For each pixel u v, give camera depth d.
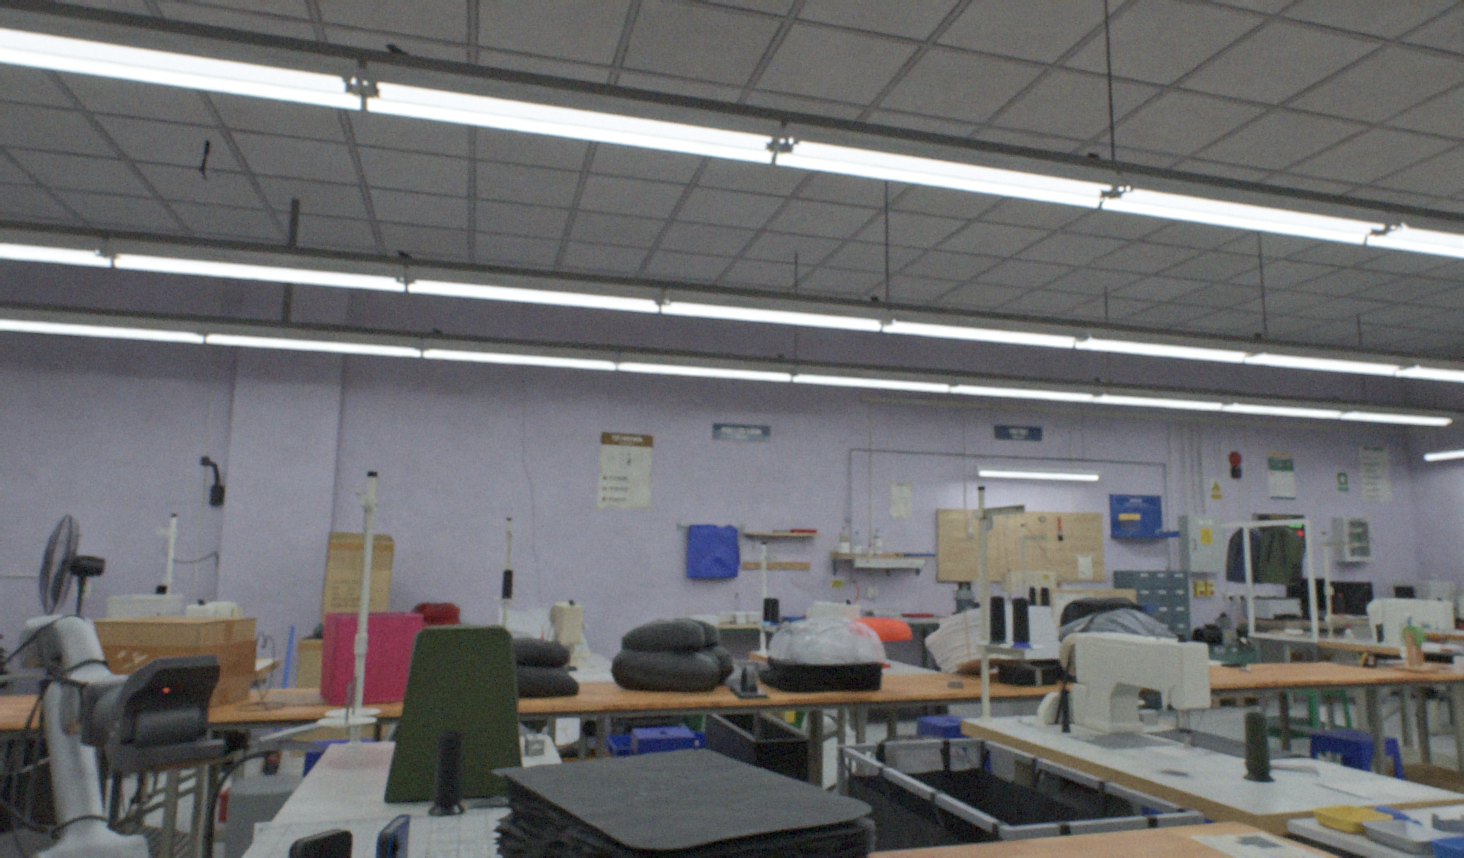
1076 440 8.972
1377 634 6.169
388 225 6.238
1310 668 4.592
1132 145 4.941
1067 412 8.949
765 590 5.272
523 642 3.433
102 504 6.643
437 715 1.926
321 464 6.969
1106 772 2.309
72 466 6.622
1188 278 7.206
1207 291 7.539
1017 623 2.797
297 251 4.314
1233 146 4.938
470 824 1.742
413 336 5.880
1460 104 4.467
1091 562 8.802
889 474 8.379
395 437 7.253
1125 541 8.980
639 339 7.898
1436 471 9.813
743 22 3.857
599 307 7.837
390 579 6.405
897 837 2.321
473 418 7.436
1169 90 4.357
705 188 5.567
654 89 4.413
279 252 4.292
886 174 3.159
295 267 4.252
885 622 4.428
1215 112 4.571
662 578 7.691
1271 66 4.145
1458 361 6.280
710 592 7.788
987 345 8.832
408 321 7.392
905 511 8.375
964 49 4.040
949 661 4.367
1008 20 3.820
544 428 7.582
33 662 1.289
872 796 2.479
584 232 6.342
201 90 4.450
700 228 6.247
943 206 5.818
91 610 6.541
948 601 8.380
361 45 4.053
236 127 4.836
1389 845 1.663
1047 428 8.899
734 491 7.958
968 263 6.911
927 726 4.909
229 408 6.952
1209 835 1.716
